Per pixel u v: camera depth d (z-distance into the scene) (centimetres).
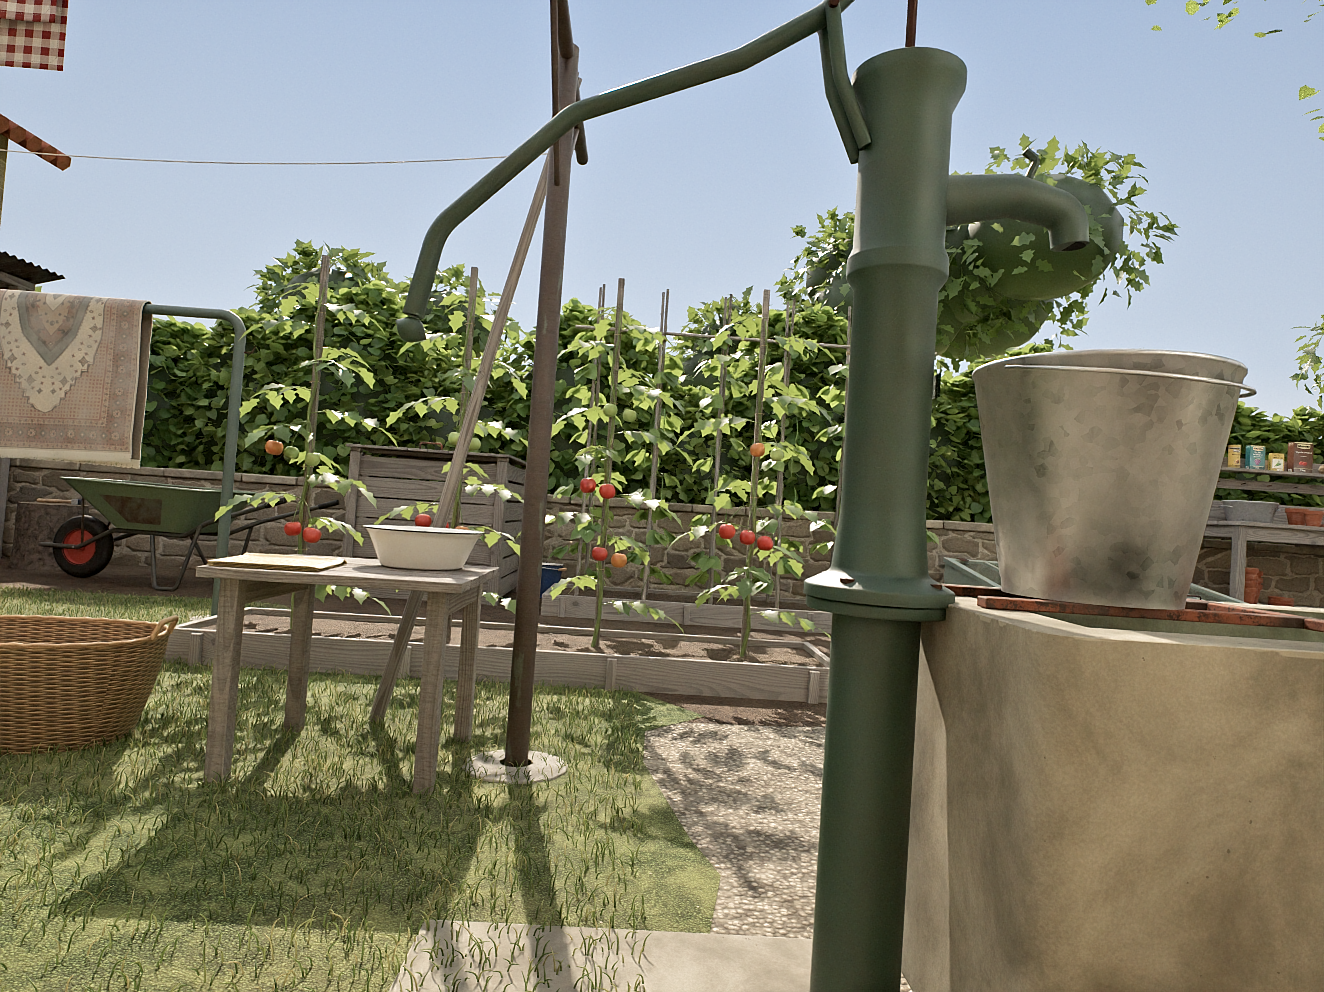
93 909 119.6
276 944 115.1
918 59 91.3
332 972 108.2
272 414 663.6
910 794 93.2
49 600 404.8
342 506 599.0
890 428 91.8
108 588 462.0
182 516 471.2
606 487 312.8
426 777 176.8
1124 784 68.3
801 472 681.6
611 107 95.9
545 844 155.0
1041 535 90.9
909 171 92.3
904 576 90.6
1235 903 68.6
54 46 148.9
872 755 90.5
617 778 195.7
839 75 94.9
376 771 189.2
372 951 114.9
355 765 192.3
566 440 665.3
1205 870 68.6
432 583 175.4
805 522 611.0
